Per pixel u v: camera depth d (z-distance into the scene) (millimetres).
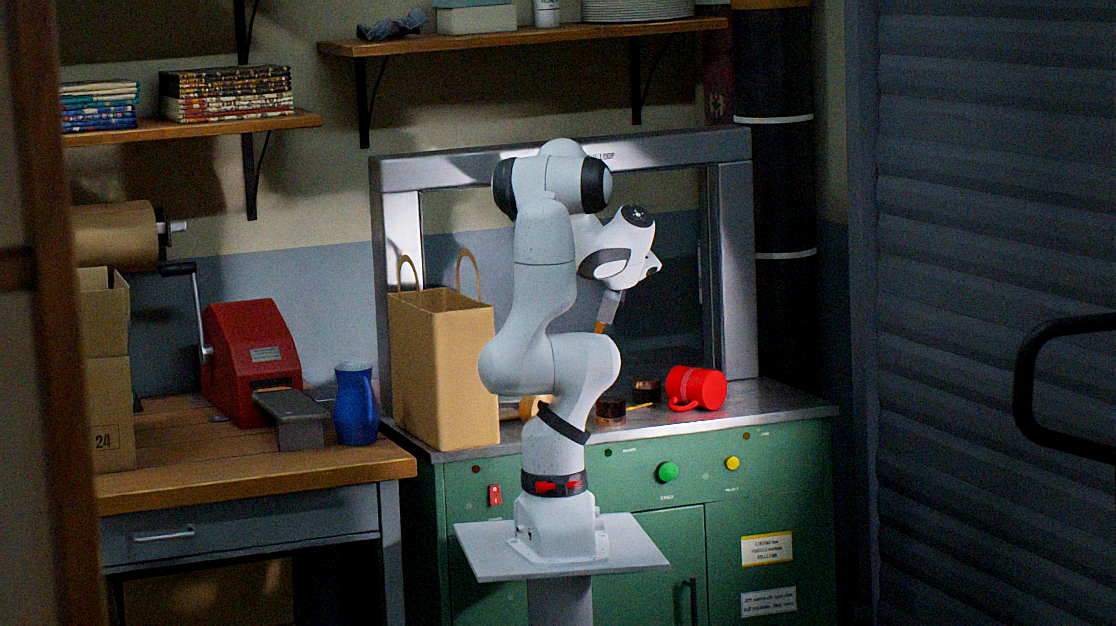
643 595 4315
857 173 4493
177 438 4394
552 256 3849
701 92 5001
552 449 3899
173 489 4016
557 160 3929
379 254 4425
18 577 1514
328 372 4917
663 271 5102
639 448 4278
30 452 1506
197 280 4655
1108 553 3839
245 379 4425
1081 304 3878
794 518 4383
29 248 1333
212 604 4304
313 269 4880
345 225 4887
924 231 4342
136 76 4725
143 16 4713
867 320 4580
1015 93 4016
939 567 4372
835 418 4858
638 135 4533
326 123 4848
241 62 4776
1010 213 4050
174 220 4784
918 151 4334
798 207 4755
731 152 4563
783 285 4770
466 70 4919
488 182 4433
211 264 4817
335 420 4252
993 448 4170
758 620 4389
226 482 4041
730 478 4336
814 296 4814
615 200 5050
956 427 4280
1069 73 3863
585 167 3901
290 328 4882
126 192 4749
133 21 4709
